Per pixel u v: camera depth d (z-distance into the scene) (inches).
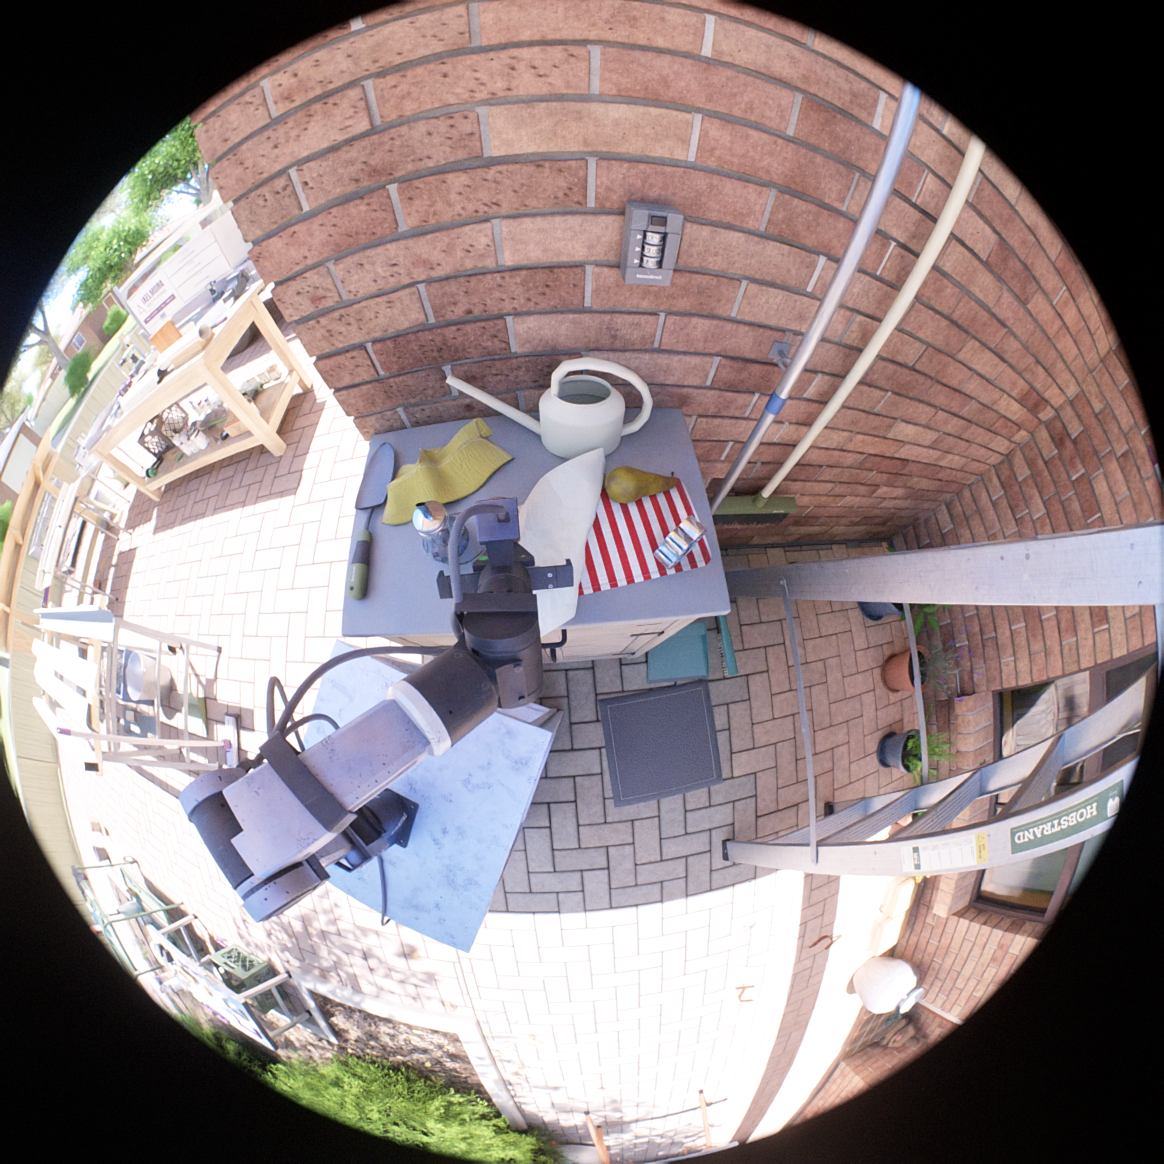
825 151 6.21
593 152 9.22
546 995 33.88
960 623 40.08
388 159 7.73
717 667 53.10
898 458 32.83
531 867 43.39
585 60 3.87
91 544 55.40
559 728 50.54
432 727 8.20
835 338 18.86
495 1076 20.87
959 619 40.38
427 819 18.25
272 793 5.46
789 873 40.90
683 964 35.81
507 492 24.84
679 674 52.79
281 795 5.56
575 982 35.06
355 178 8.08
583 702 51.74
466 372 22.74
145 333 54.43
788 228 11.76
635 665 53.41
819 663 52.74
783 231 12.05
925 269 9.18
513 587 13.43
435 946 37.04
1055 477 17.14
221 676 51.02
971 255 6.86
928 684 41.57
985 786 15.26
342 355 18.88
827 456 33.51
